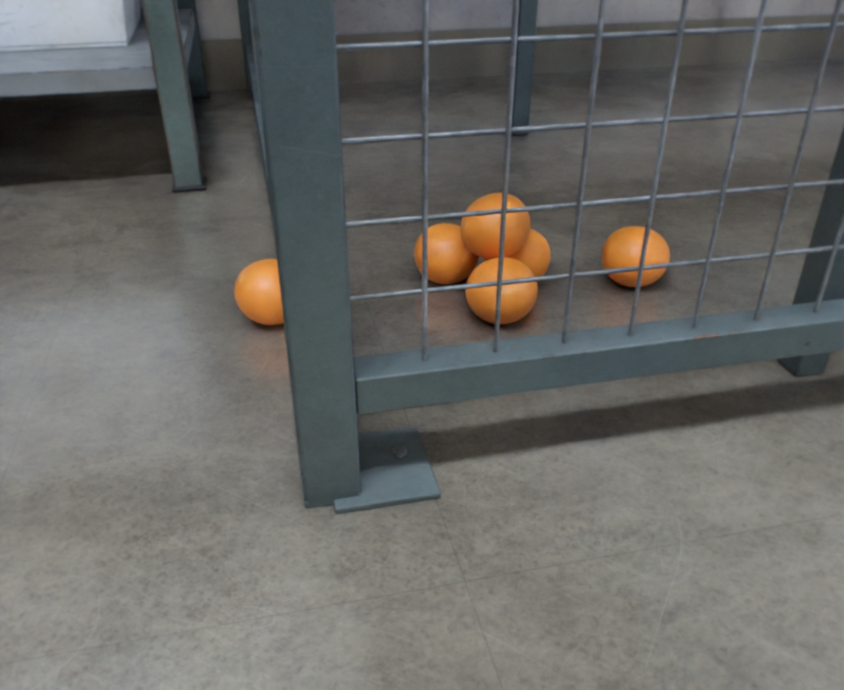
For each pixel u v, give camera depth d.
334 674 0.417
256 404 0.634
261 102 0.385
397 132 1.331
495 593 0.464
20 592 0.466
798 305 0.570
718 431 0.600
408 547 0.496
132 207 1.025
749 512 0.522
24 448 0.586
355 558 0.488
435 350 0.517
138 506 0.530
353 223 0.448
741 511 0.523
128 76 0.992
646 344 0.525
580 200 0.469
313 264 0.434
